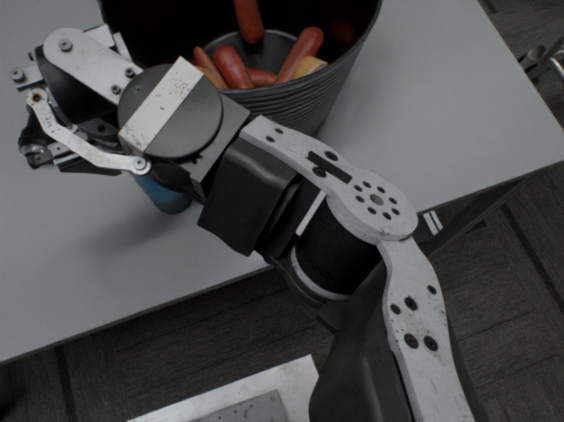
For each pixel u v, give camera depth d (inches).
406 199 11.30
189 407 32.23
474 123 27.58
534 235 55.56
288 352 51.17
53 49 10.85
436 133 27.37
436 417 7.19
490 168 26.52
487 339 51.38
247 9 27.05
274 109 20.13
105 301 24.11
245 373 50.45
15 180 26.65
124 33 21.64
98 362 51.06
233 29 29.80
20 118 28.12
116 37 11.81
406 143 27.16
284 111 20.66
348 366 7.94
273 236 11.88
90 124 13.65
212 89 10.72
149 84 10.64
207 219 11.52
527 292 53.16
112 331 52.23
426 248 49.81
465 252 54.93
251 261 24.77
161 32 25.81
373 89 28.52
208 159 10.46
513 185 31.00
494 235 55.63
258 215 10.74
